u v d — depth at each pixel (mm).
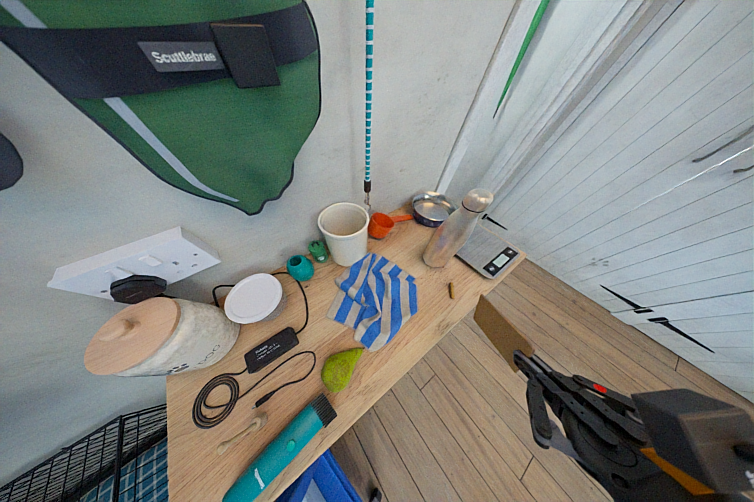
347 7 212
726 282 805
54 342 290
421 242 553
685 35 628
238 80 155
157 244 250
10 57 130
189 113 166
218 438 292
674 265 897
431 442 838
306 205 393
